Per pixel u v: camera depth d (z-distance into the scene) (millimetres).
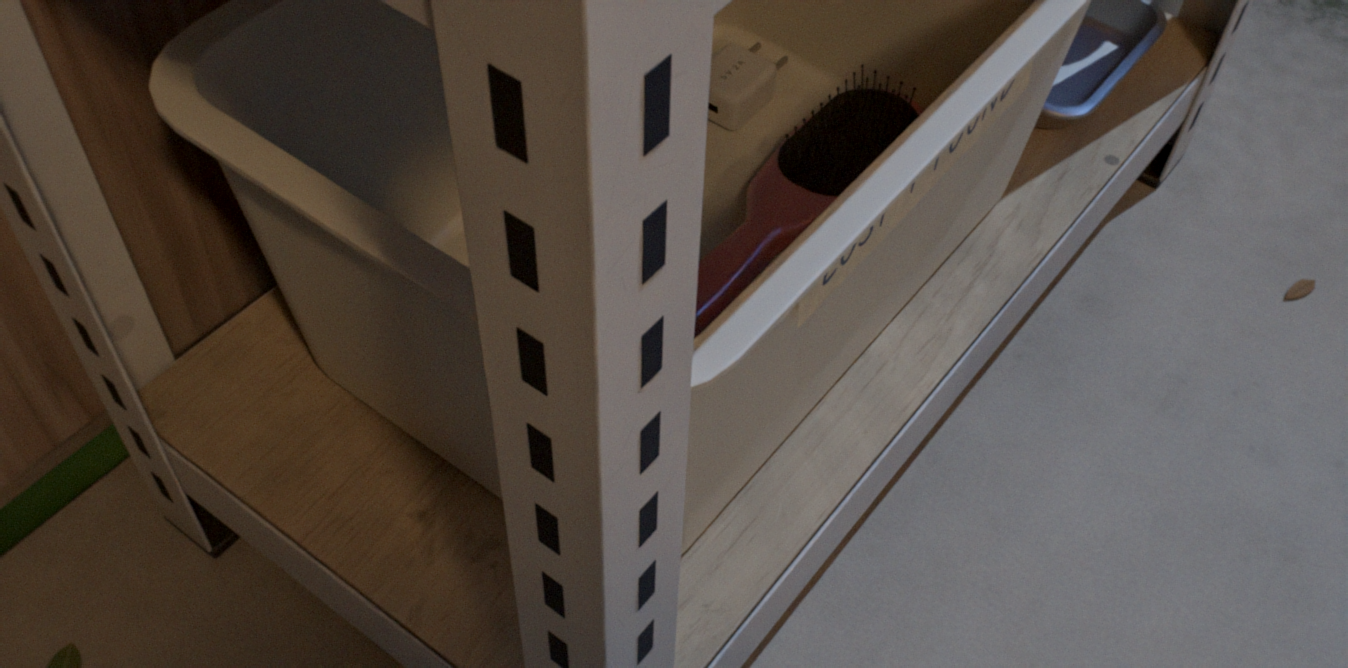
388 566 559
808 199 674
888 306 625
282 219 508
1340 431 748
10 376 621
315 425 603
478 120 257
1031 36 527
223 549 670
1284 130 908
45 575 662
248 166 465
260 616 652
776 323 433
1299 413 755
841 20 734
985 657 652
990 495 712
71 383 655
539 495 356
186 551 673
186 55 501
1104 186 728
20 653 635
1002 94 563
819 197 676
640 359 308
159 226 649
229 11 518
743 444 541
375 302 506
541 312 290
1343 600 680
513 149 255
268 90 539
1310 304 808
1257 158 889
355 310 527
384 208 629
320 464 590
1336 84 941
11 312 603
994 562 686
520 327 301
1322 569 691
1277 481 725
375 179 615
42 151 507
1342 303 809
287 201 457
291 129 559
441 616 545
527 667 458
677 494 381
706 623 547
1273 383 768
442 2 240
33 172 508
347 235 446
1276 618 672
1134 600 676
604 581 367
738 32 783
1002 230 698
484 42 239
